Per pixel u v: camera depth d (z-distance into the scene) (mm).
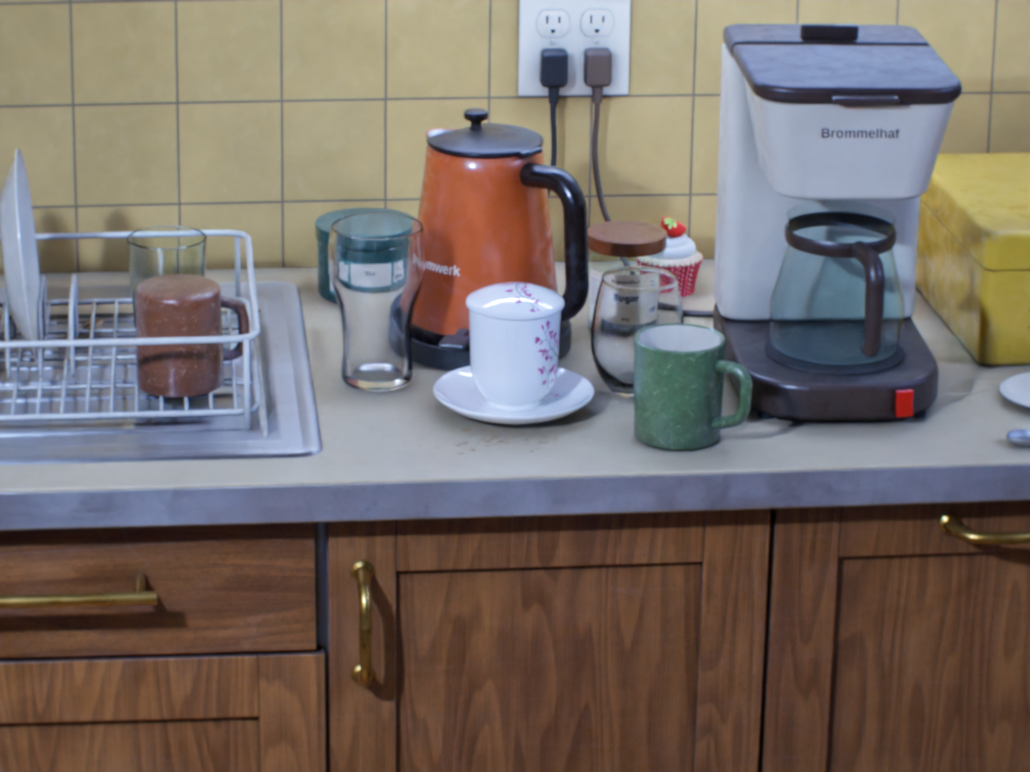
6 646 2622
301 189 3110
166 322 2691
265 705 2669
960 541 2694
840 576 2700
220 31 3045
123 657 2644
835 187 2657
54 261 3105
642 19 3091
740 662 2708
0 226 2726
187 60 3051
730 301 2850
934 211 3011
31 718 2648
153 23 3034
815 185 2654
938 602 2720
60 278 3093
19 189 2832
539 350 2689
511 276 2822
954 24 3131
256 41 3053
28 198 2860
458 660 2684
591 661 2700
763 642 2704
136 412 2670
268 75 3066
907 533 2685
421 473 2586
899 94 2613
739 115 2789
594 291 2924
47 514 2545
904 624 2724
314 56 3065
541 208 2836
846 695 2741
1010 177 3013
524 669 2695
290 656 2656
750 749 2739
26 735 2661
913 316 3015
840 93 2609
